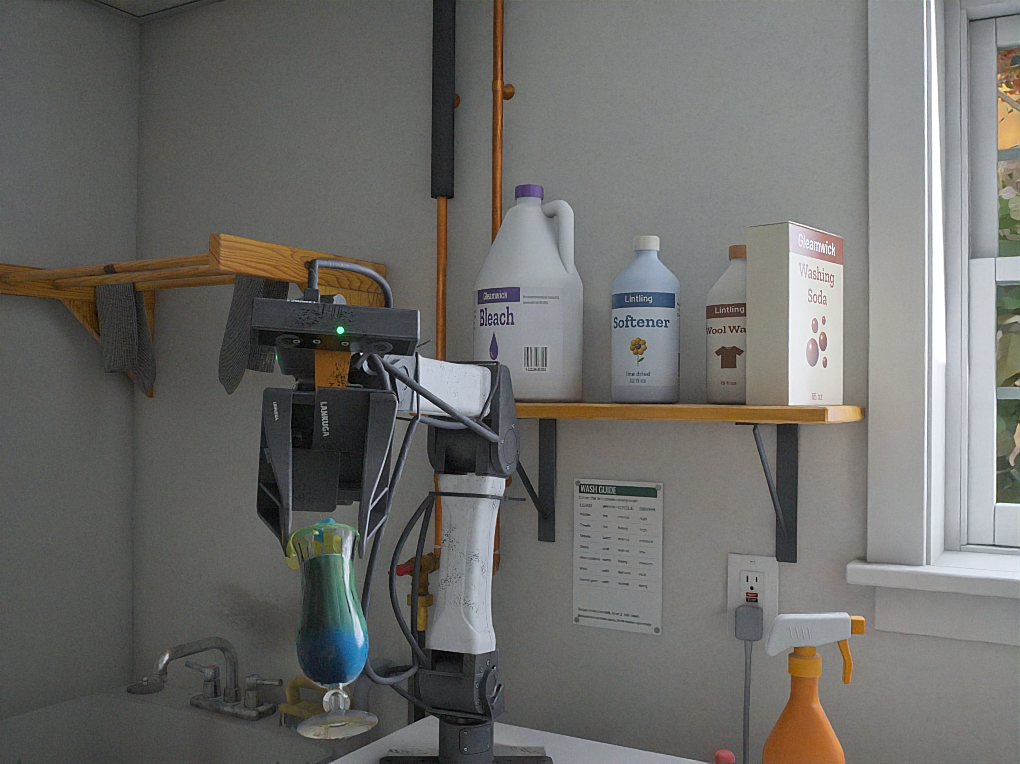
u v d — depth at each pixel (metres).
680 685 1.394
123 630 1.938
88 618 1.869
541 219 1.362
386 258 1.655
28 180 1.757
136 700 1.793
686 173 1.396
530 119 1.521
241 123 1.823
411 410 0.938
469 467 1.126
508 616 1.533
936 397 1.267
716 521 1.371
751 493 1.347
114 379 1.920
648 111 1.425
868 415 1.257
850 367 1.284
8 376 1.726
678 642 1.396
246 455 1.808
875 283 1.254
